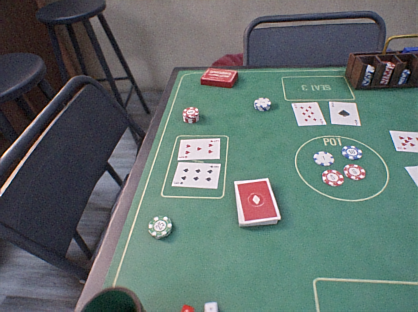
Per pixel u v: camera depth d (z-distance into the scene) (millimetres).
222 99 756
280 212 492
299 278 409
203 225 485
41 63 899
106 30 1500
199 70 880
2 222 466
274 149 605
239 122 680
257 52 945
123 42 1914
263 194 505
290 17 897
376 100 704
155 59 1979
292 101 726
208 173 569
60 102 638
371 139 605
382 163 554
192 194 535
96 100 753
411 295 380
